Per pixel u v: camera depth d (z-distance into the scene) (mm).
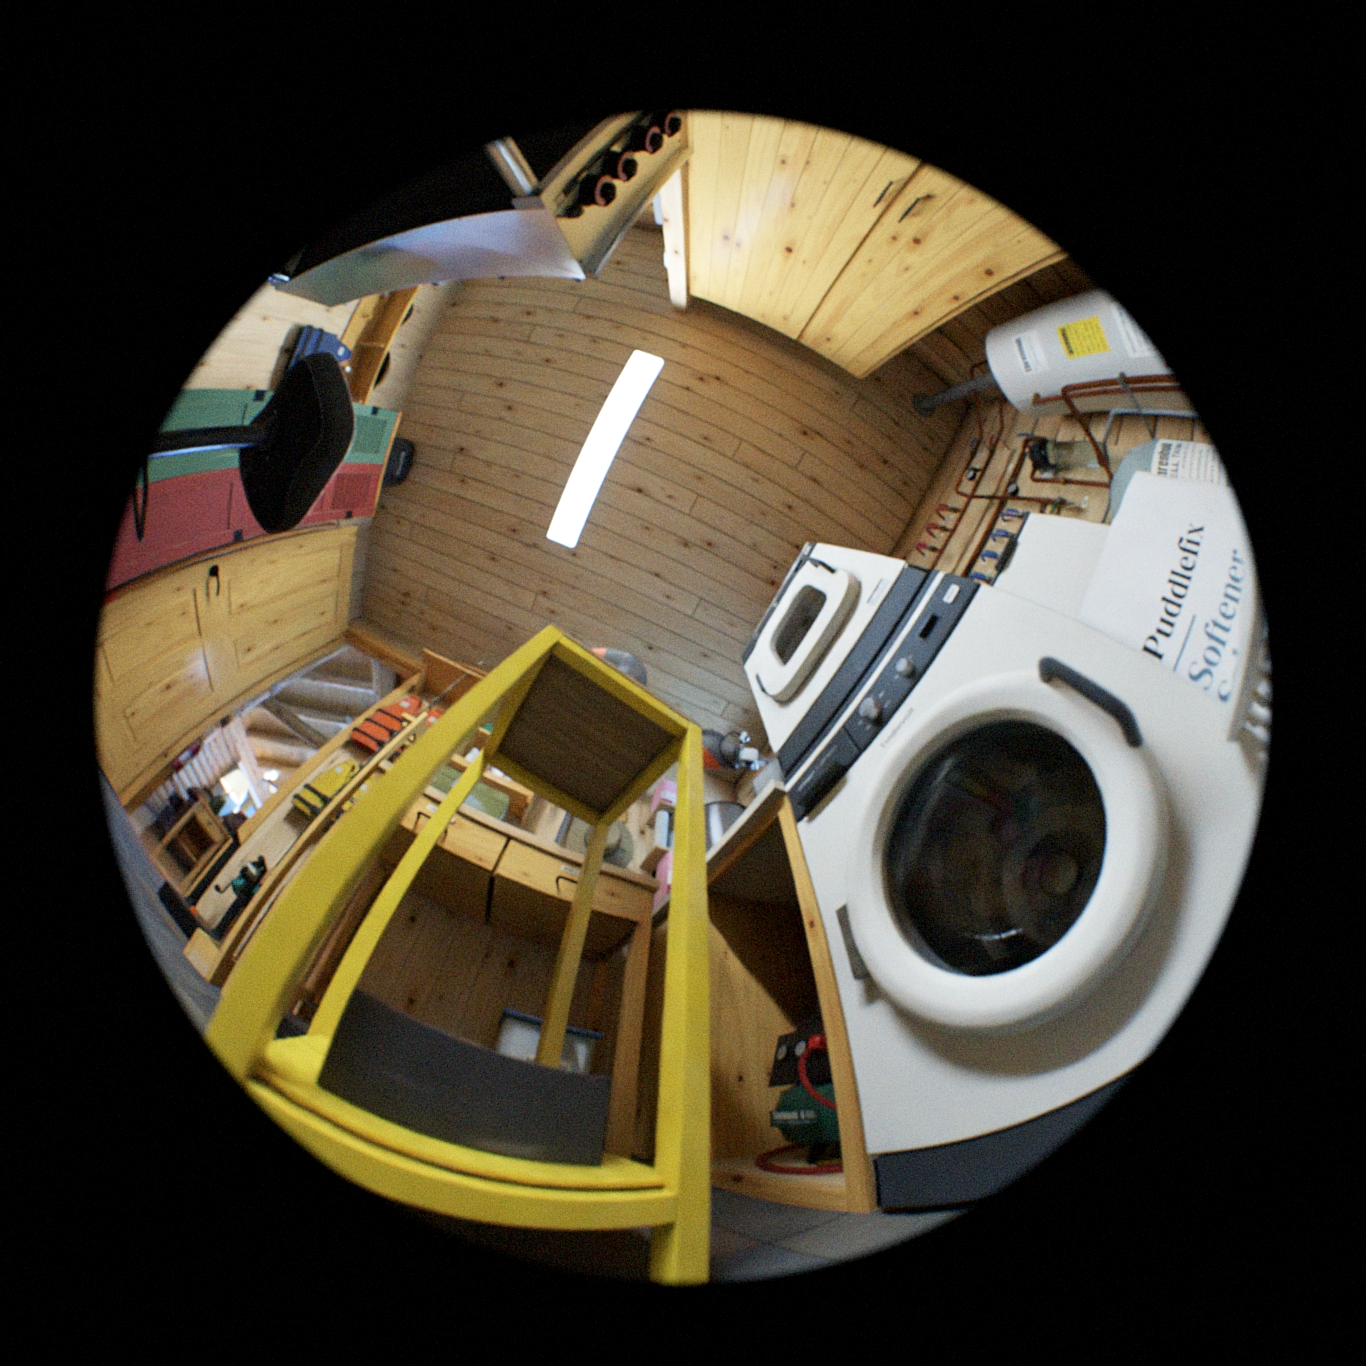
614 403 1445
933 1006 210
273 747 3729
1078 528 368
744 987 771
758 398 1454
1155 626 157
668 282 1074
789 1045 517
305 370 265
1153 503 132
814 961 461
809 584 1073
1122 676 177
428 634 2150
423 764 277
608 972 1128
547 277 998
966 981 206
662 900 1121
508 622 2116
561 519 1760
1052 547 439
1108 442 411
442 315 1023
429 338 1098
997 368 600
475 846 854
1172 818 86
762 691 1109
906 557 1693
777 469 1652
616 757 794
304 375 270
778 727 947
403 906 916
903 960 286
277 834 730
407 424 1415
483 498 1724
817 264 555
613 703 726
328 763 1127
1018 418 875
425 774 272
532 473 1670
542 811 1669
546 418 1511
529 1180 65
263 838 667
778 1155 303
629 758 794
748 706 2368
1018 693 291
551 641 604
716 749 1329
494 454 1596
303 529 950
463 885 885
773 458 1623
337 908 147
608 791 847
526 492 1723
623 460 1655
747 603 2034
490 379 1348
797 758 800
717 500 1755
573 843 1590
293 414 305
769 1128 399
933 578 550
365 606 2034
